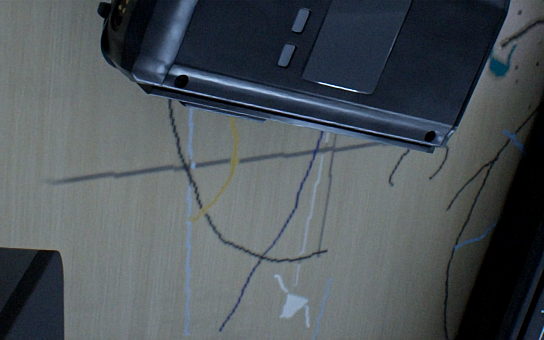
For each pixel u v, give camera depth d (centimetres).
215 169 37.0
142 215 36.1
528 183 43.7
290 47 31.4
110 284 36.5
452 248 44.1
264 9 30.5
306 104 32.4
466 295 45.6
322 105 32.7
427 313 44.7
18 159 33.2
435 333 45.4
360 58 32.6
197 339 39.1
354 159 39.9
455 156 42.4
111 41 30.0
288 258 39.9
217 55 30.3
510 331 43.8
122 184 35.4
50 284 11.0
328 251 40.8
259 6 30.4
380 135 34.9
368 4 32.1
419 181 41.9
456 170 42.7
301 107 32.4
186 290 38.1
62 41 32.6
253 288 39.6
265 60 31.1
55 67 32.8
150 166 35.6
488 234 44.9
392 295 43.3
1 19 31.4
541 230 42.9
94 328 36.8
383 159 40.6
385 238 42.0
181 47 29.7
